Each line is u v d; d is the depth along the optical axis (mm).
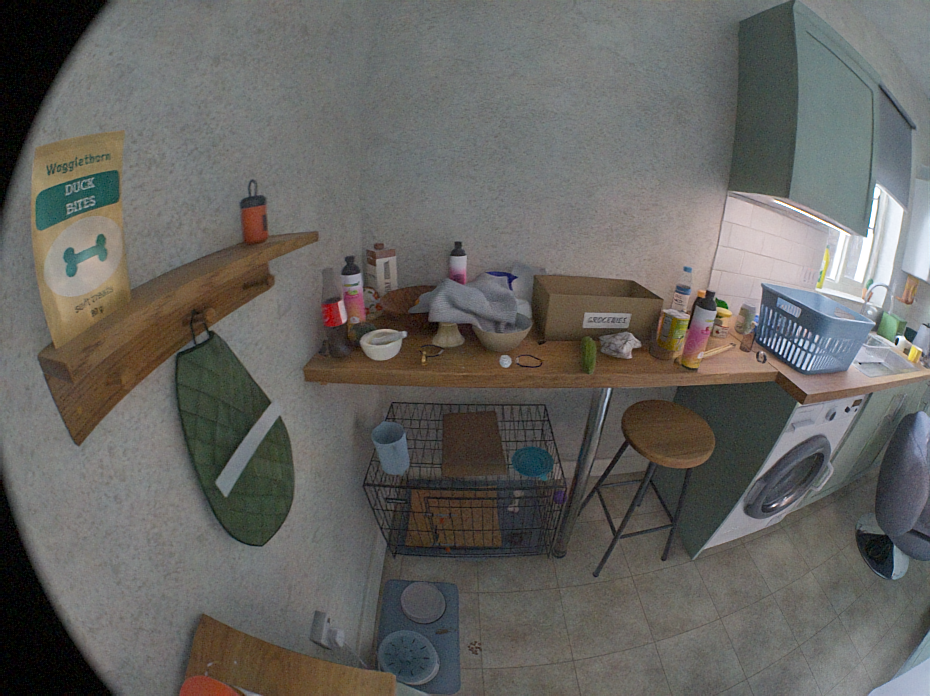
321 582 569
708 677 632
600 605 961
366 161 849
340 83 584
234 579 287
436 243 1006
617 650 789
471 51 733
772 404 840
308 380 644
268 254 327
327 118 582
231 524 297
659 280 1161
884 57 607
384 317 920
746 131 853
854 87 543
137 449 174
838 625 627
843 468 1105
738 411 997
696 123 900
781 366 852
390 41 671
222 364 315
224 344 337
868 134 630
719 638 771
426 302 722
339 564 692
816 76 547
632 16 701
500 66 769
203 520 266
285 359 564
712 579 1022
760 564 1046
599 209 1020
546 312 837
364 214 925
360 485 956
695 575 1052
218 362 307
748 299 1239
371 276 923
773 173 777
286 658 186
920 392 1053
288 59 350
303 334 640
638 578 1064
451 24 676
